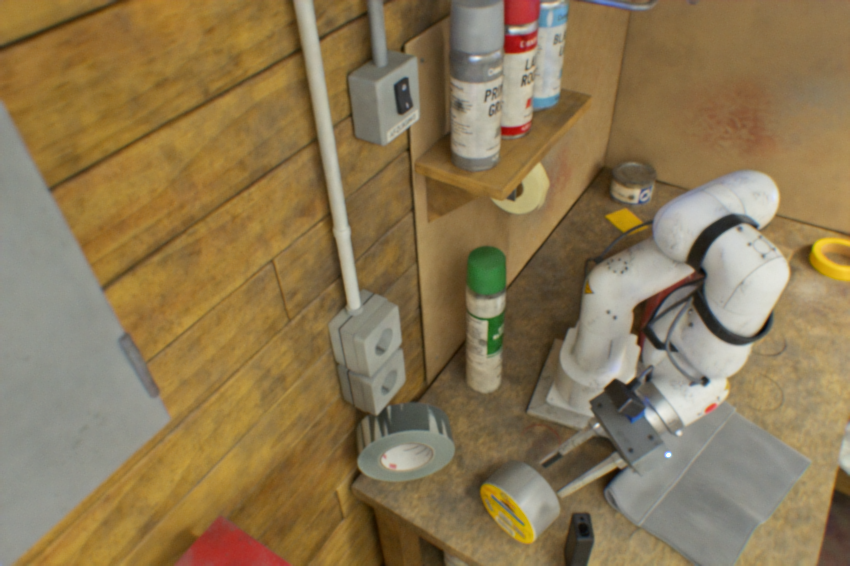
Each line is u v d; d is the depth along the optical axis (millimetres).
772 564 910
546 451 1055
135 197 510
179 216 554
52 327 308
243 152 591
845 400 1107
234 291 652
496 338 1052
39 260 291
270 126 609
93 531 598
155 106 496
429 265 987
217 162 569
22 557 540
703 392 856
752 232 719
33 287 293
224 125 561
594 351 1014
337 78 666
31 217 280
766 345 1203
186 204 556
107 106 463
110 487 602
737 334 755
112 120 470
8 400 302
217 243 604
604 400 927
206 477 716
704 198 756
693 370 869
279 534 903
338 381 892
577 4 1121
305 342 788
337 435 946
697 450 1032
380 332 819
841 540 1793
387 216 848
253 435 764
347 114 701
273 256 679
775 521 956
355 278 789
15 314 290
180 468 672
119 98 468
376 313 822
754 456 1022
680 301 795
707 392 856
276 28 571
